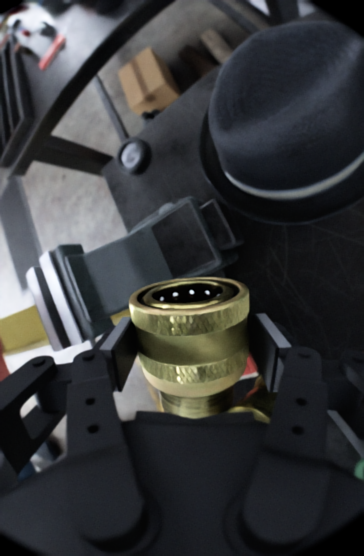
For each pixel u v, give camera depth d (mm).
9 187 2490
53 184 1969
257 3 718
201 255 232
